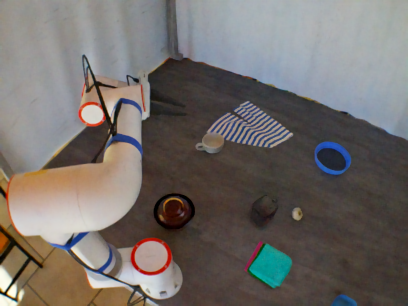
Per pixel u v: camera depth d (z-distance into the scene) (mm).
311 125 1449
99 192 435
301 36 1379
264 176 1233
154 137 1389
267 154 1316
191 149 1337
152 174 1240
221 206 1135
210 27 1631
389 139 1386
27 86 1032
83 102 751
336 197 1152
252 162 1285
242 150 1333
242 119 1474
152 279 766
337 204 1128
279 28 1425
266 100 1581
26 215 411
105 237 1035
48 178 434
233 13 1488
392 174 1224
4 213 2041
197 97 1595
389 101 1322
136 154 547
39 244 1889
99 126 1443
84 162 1282
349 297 853
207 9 1552
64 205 419
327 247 1000
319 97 1564
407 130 1354
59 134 1305
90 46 1264
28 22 898
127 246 1014
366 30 1161
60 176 438
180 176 1234
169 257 777
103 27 1288
